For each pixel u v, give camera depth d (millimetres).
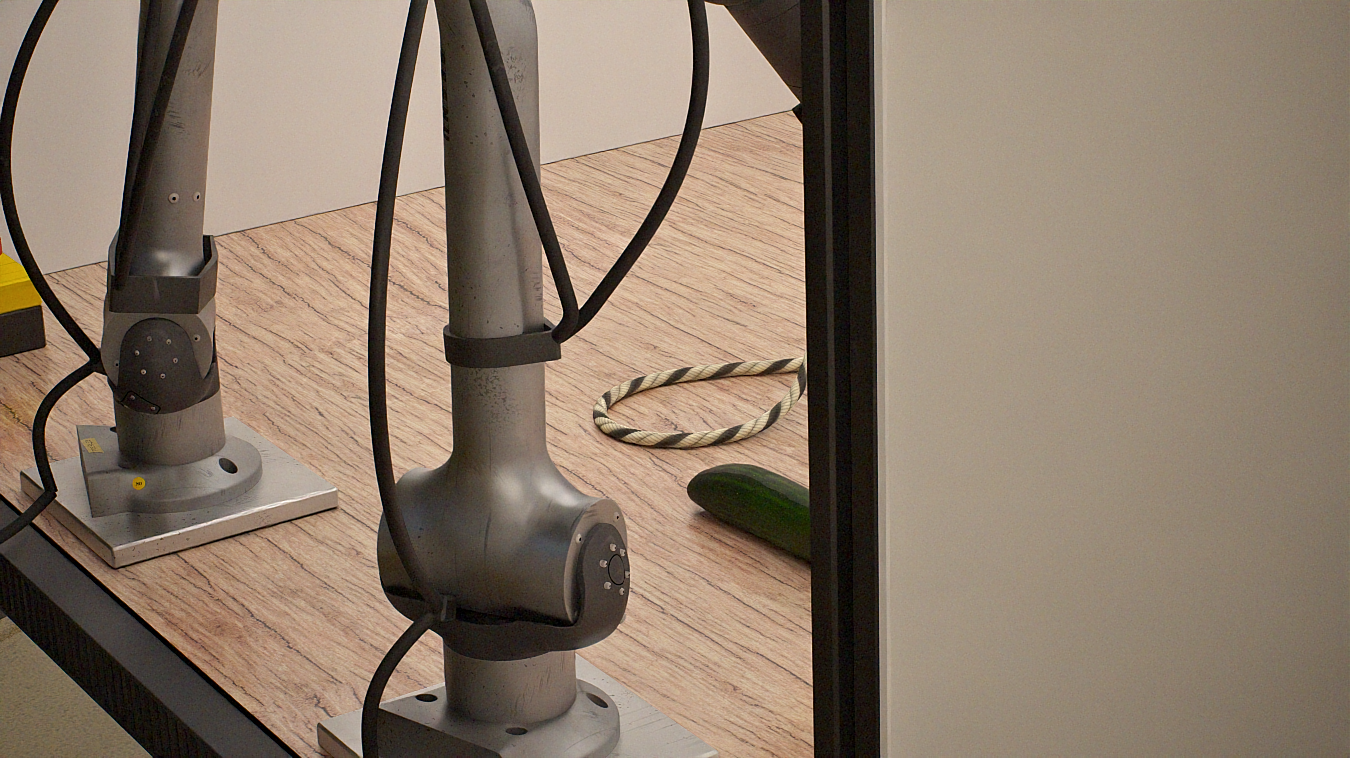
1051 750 1015
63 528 1713
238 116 2215
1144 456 998
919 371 927
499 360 1327
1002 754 1002
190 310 1650
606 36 2385
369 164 2293
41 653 3442
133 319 1650
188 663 1546
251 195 2241
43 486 1696
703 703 1475
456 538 1353
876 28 881
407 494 1377
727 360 1941
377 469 1205
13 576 1687
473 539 1349
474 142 1298
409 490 1379
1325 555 1070
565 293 1310
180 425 1699
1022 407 958
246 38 2199
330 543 1680
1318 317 1029
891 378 921
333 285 2116
